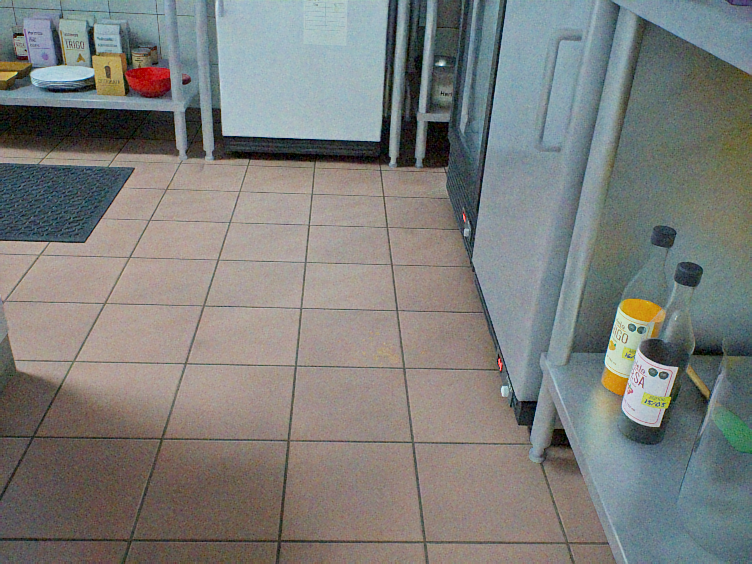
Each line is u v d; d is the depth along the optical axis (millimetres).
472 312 1919
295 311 1879
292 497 1333
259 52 2575
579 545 1271
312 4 2500
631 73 1060
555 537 1283
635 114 1157
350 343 1767
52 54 2925
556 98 1237
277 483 1360
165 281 1976
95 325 1778
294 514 1298
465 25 2240
